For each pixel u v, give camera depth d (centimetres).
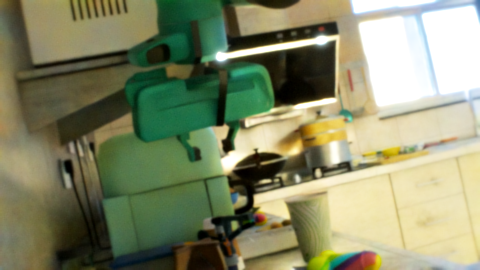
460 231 279.3
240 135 318.6
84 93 111.0
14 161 92.2
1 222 76.1
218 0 67.6
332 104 332.0
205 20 65.0
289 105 310.0
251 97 72.8
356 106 335.1
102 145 123.6
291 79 301.8
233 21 306.5
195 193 122.5
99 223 216.6
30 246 91.0
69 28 111.5
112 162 120.9
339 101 333.1
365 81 331.9
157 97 67.3
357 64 336.1
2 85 94.5
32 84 109.0
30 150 108.4
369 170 269.2
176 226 121.3
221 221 78.3
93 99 111.2
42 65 110.8
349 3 340.1
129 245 119.5
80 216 166.4
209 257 65.4
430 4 364.4
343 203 267.5
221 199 123.3
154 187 121.2
